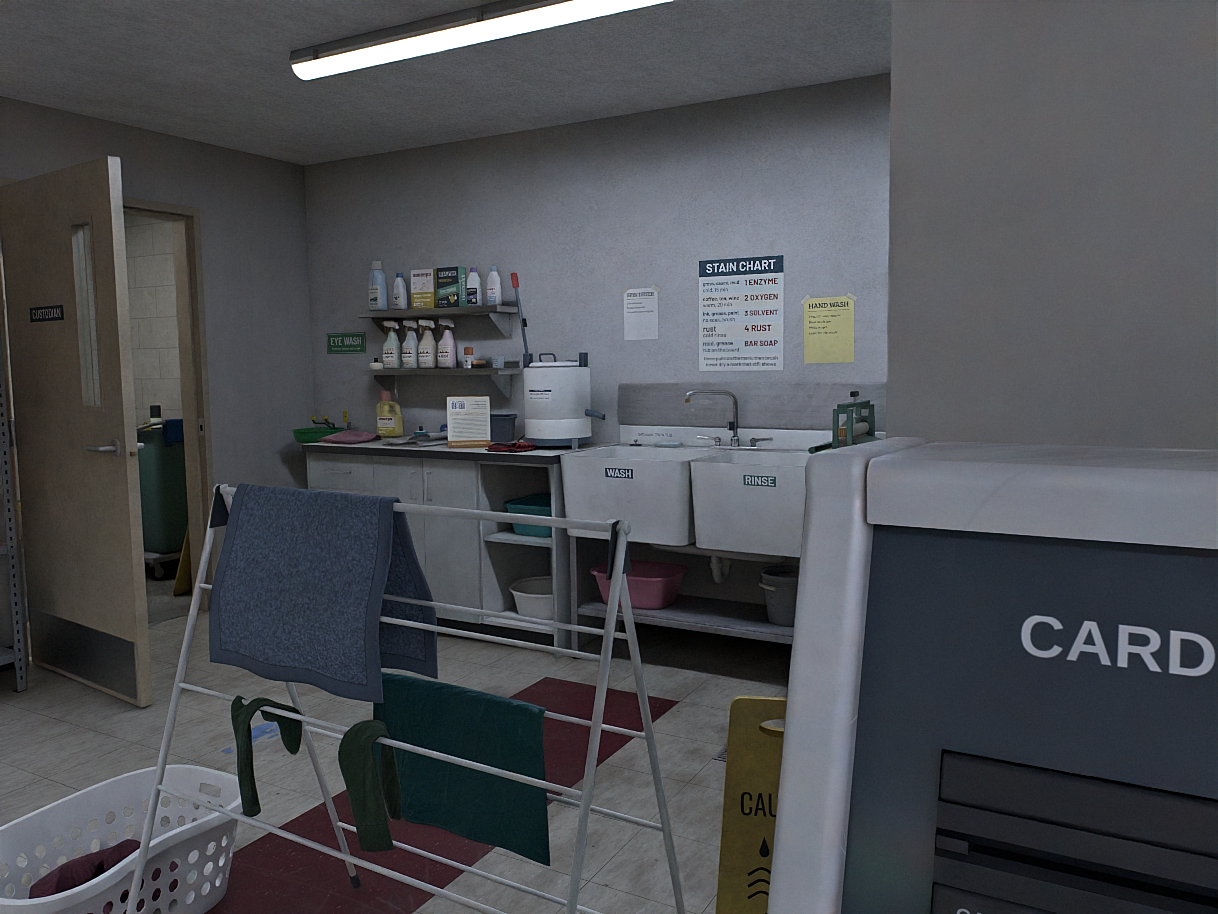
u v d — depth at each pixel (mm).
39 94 3880
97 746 3180
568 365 4184
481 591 4247
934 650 227
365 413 5273
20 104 3963
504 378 4714
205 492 4845
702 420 4256
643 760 3012
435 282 4808
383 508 1670
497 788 1732
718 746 3113
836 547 235
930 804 220
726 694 3594
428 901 2241
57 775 2958
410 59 3493
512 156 4641
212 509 1910
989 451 262
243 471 5040
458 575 4279
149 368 6182
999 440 540
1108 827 200
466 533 4235
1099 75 500
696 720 3340
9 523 3662
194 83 3756
